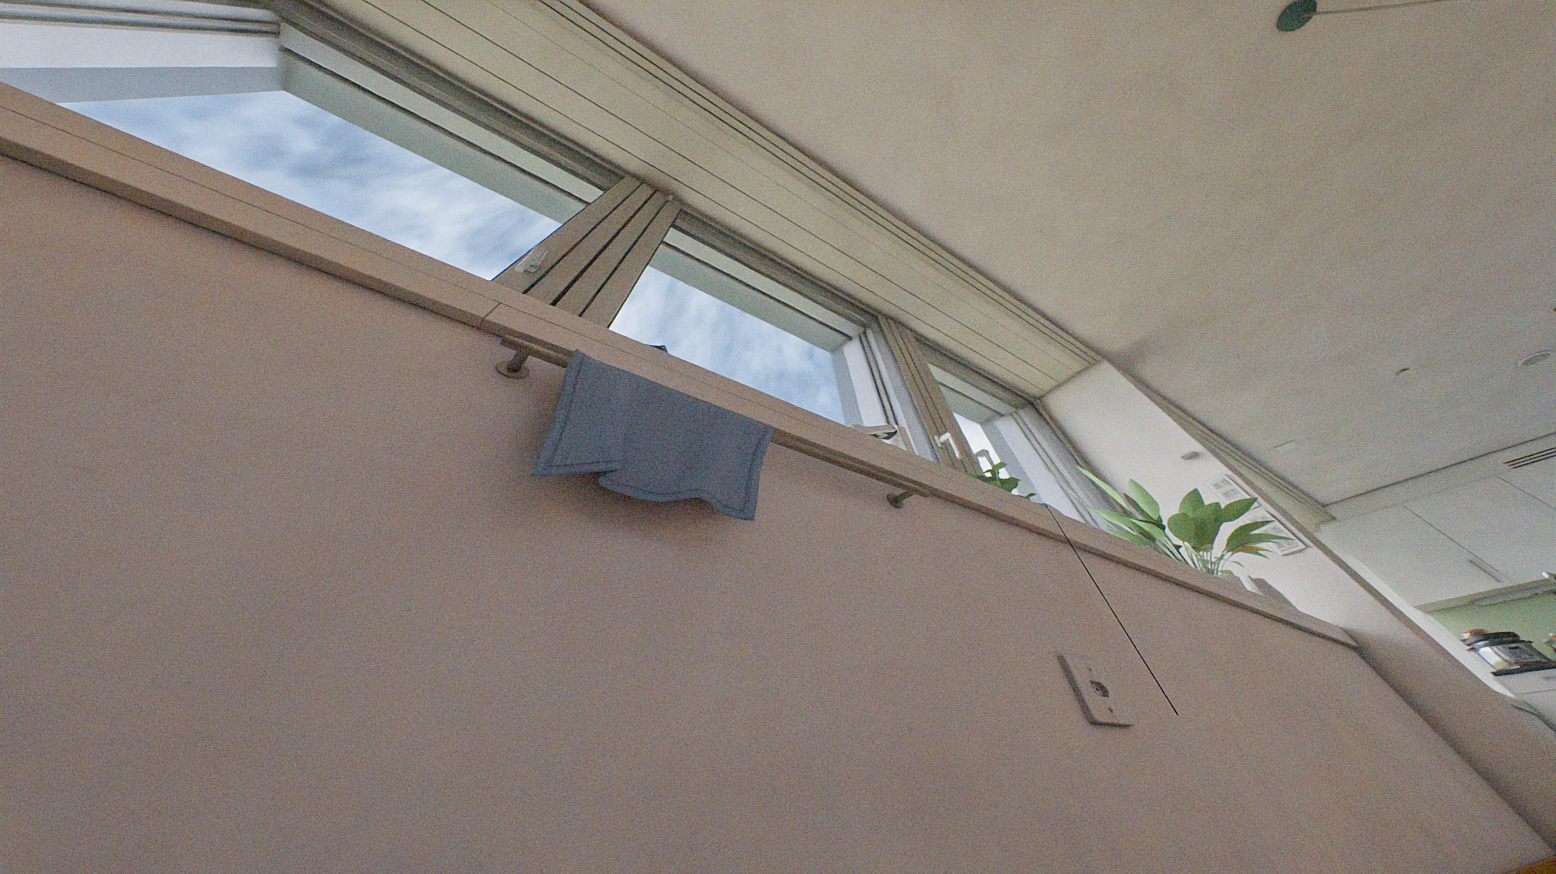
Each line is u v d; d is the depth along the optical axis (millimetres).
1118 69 1857
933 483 760
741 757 333
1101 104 1946
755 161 2030
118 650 221
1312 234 2421
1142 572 1040
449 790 246
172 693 221
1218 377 3193
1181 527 1663
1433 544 3960
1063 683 596
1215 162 2136
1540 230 2451
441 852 230
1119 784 519
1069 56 1820
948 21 1728
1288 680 1047
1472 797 1153
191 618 241
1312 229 2401
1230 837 556
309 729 235
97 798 192
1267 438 3736
